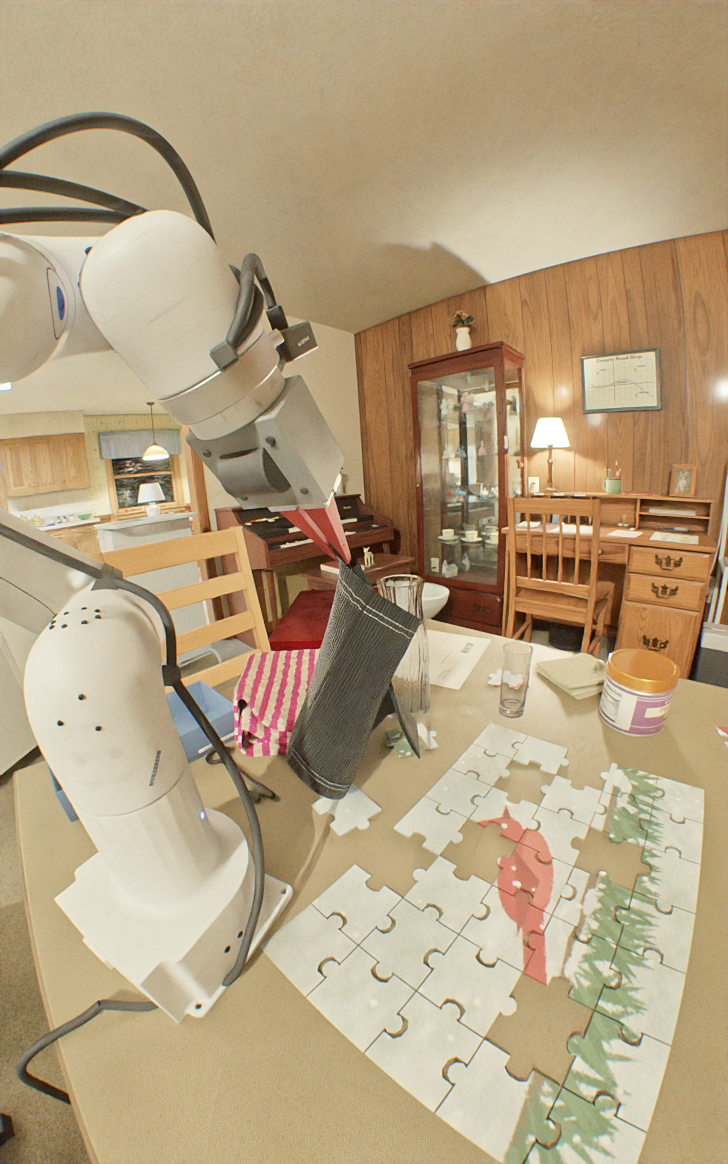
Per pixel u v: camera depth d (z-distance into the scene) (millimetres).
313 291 2248
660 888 227
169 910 196
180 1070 135
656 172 945
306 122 881
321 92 757
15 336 122
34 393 3212
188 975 169
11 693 1288
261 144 963
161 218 125
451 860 302
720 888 209
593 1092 108
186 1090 124
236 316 162
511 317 2145
